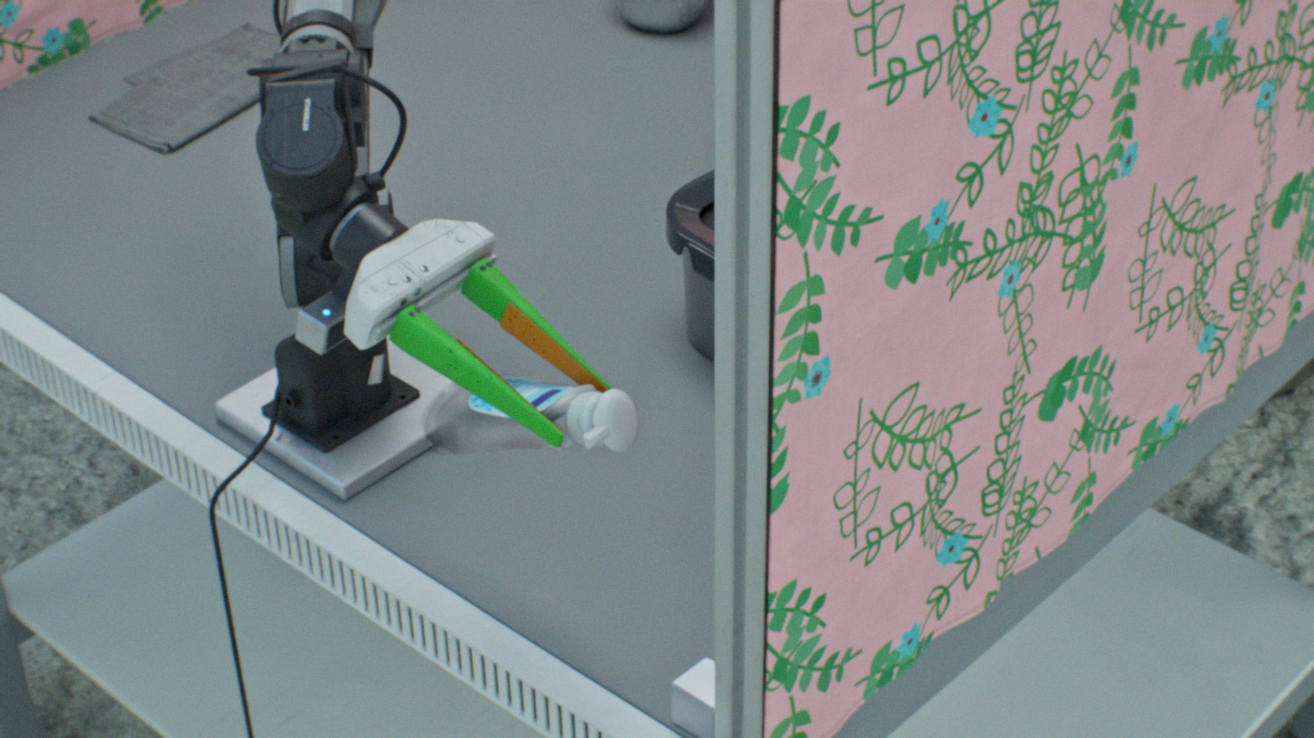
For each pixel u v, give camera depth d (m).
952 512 1.542
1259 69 1.644
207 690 2.359
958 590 1.591
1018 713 2.325
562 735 1.581
